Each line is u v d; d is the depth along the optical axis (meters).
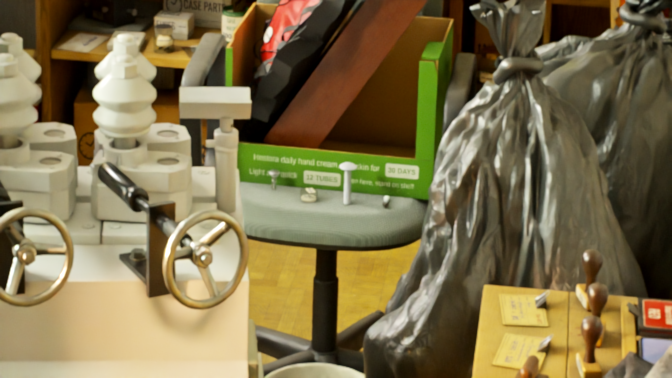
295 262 5.211
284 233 4.082
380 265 5.211
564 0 5.510
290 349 4.444
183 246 2.737
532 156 3.269
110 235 2.959
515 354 2.855
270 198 4.156
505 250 3.264
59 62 5.540
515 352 2.861
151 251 2.809
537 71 3.322
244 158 4.220
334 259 4.326
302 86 4.207
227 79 4.175
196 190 3.128
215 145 3.068
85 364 2.875
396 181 4.177
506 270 3.265
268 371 4.331
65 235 2.676
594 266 2.993
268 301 4.984
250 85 4.340
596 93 3.589
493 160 3.273
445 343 3.235
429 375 3.246
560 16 5.821
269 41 4.262
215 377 2.876
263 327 4.539
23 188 2.964
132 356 2.882
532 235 3.241
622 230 3.623
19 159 2.977
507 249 3.263
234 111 3.043
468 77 4.150
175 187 2.982
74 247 2.949
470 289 3.237
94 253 2.932
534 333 2.927
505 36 3.316
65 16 5.575
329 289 4.335
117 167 2.957
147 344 2.878
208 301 2.700
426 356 3.237
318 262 4.329
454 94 4.077
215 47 4.268
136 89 2.956
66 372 2.865
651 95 3.598
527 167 3.267
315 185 4.210
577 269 3.205
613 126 3.600
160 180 2.972
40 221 2.976
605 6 5.500
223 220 2.676
